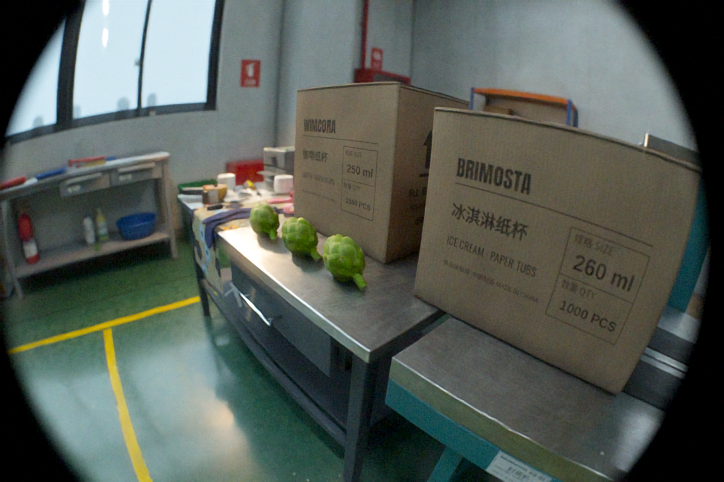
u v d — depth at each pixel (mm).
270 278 719
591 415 327
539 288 452
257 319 1240
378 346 514
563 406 358
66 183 1445
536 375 432
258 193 1457
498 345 515
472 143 494
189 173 2501
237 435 946
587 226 373
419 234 873
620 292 342
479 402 392
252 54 2489
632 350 325
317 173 937
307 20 2345
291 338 716
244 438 939
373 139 745
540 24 2408
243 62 2464
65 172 1498
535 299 461
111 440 755
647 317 305
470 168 508
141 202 2270
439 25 3351
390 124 697
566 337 421
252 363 1322
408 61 3802
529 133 414
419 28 3580
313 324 623
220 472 782
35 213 1576
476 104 3342
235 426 983
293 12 2386
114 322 1410
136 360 1192
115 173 1717
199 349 1356
